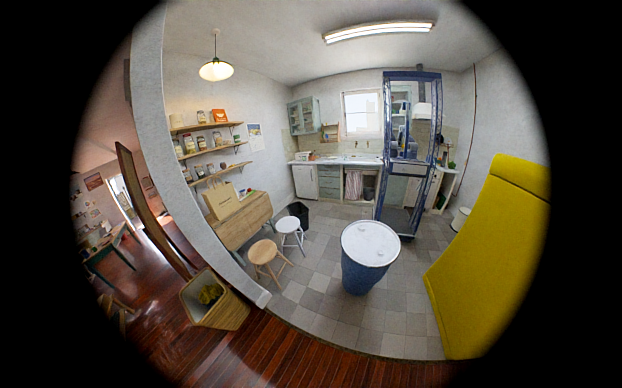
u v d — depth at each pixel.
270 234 1.762
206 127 0.902
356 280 0.642
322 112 2.192
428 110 1.112
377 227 0.755
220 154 1.190
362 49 0.943
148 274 0.742
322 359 0.391
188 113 0.746
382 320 0.573
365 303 0.749
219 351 0.347
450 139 1.263
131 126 0.762
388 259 0.521
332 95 1.941
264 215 1.468
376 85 1.521
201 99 0.816
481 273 0.223
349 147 2.296
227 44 0.605
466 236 0.409
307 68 1.469
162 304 0.498
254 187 1.749
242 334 0.534
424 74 0.524
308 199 2.681
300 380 0.252
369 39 0.735
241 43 0.664
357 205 2.212
